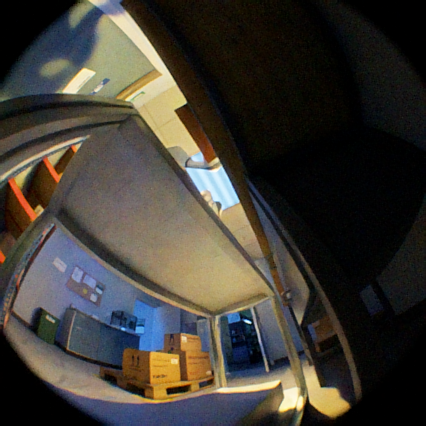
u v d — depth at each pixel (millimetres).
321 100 347
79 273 2124
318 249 180
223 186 2587
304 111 373
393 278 356
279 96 347
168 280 525
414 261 202
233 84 325
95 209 328
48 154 738
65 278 1745
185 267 485
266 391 180
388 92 147
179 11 156
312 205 294
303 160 417
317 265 164
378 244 147
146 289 490
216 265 495
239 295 668
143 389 501
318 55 245
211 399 181
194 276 522
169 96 1705
